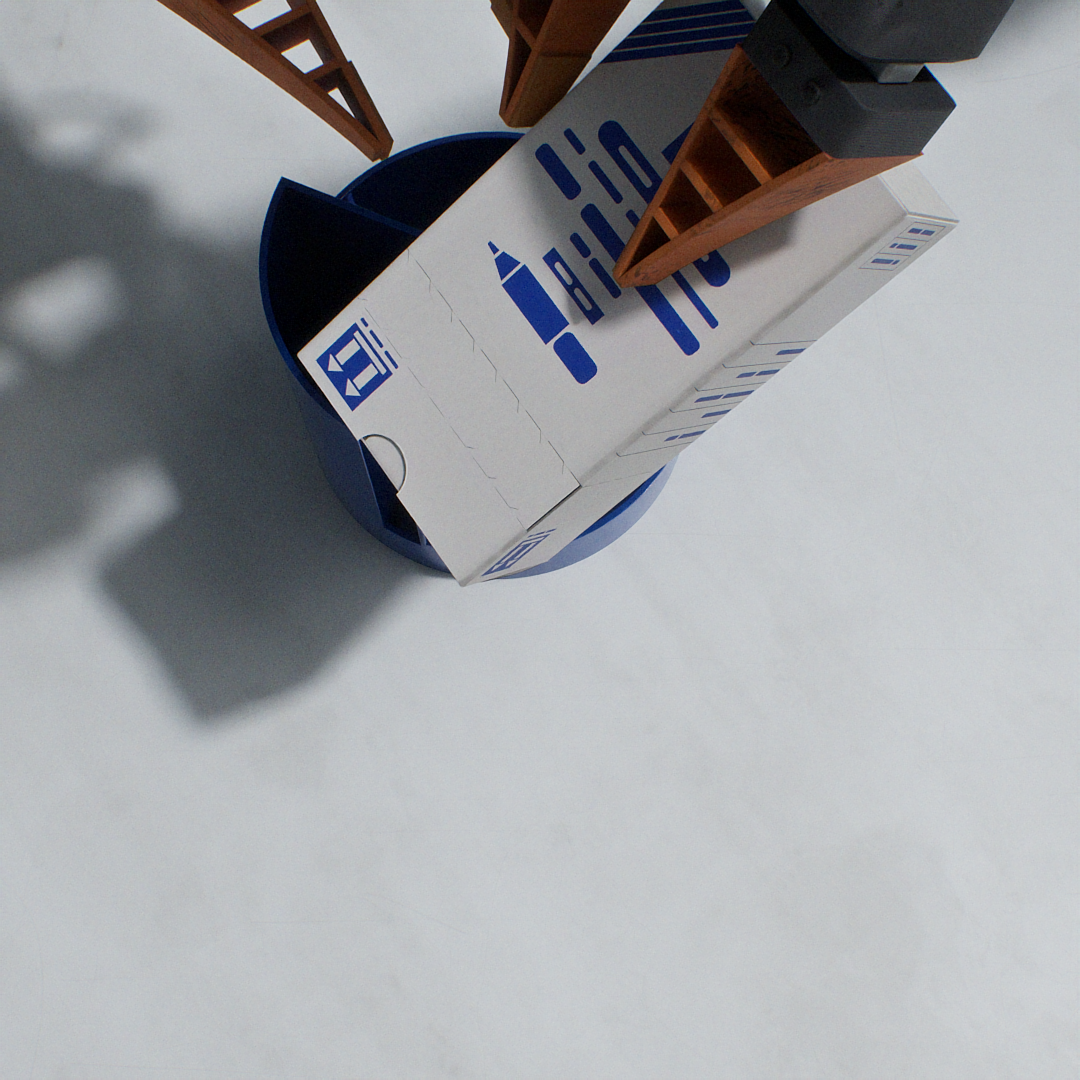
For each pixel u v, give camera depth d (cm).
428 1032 60.3
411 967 61.0
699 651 64.0
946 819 62.2
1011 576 64.7
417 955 61.1
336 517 65.7
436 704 63.6
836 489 65.7
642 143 40.2
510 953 61.1
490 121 70.4
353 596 64.8
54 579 65.2
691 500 65.7
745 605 64.5
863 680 63.6
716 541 65.2
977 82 70.5
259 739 63.3
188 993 60.8
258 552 65.3
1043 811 62.2
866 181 38.2
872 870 61.7
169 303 68.3
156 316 68.1
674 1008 60.5
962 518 65.3
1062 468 65.8
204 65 71.3
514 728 63.3
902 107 33.3
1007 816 62.2
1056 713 63.2
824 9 32.1
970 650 63.9
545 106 41.4
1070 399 66.6
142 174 69.9
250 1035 60.4
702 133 36.3
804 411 66.6
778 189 34.9
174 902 61.7
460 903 61.6
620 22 71.6
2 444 66.7
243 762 63.1
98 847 62.3
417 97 70.7
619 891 61.6
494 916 61.4
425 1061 60.1
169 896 61.8
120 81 71.1
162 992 60.9
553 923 61.3
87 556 65.4
